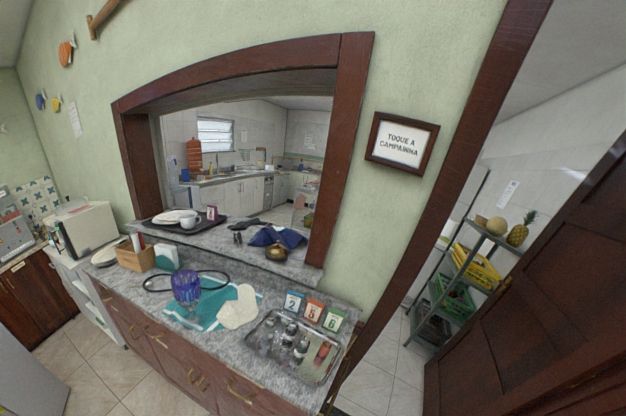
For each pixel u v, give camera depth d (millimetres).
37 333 1651
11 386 866
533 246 540
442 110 200
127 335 1335
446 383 1132
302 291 743
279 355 612
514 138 757
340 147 377
